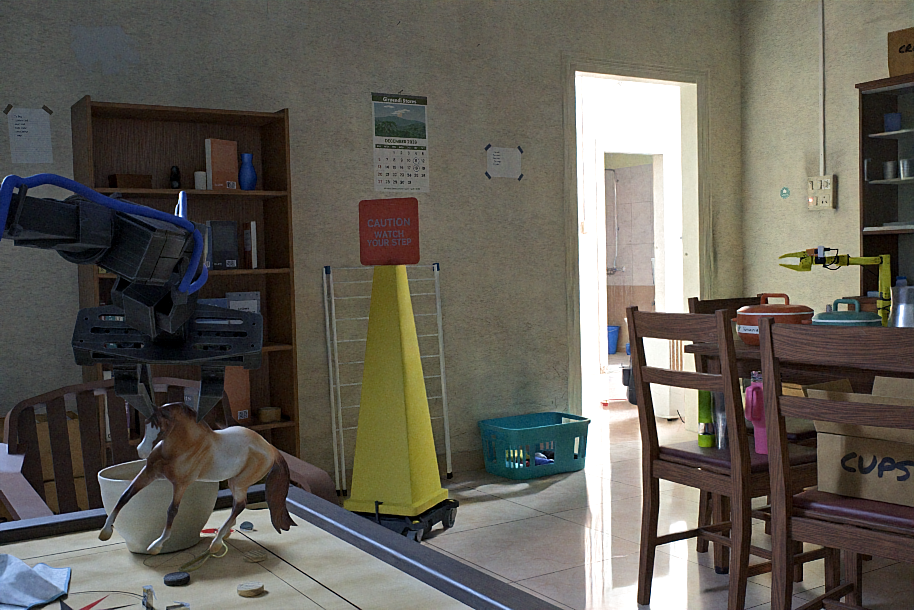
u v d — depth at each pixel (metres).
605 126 8.840
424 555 1.198
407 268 4.688
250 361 0.816
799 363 2.891
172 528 1.281
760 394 2.768
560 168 5.166
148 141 4.004
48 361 3.838
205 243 0.846
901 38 4.653
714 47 5.753
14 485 1.782
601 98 8.807
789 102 5.581
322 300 4.455
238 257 4.219
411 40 4.668
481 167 4.899
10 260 3.756
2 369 3.751
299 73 4.368
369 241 3.780
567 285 5.194
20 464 1.892
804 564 3.277
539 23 5.069
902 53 4.652
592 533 3.715
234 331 0.818
